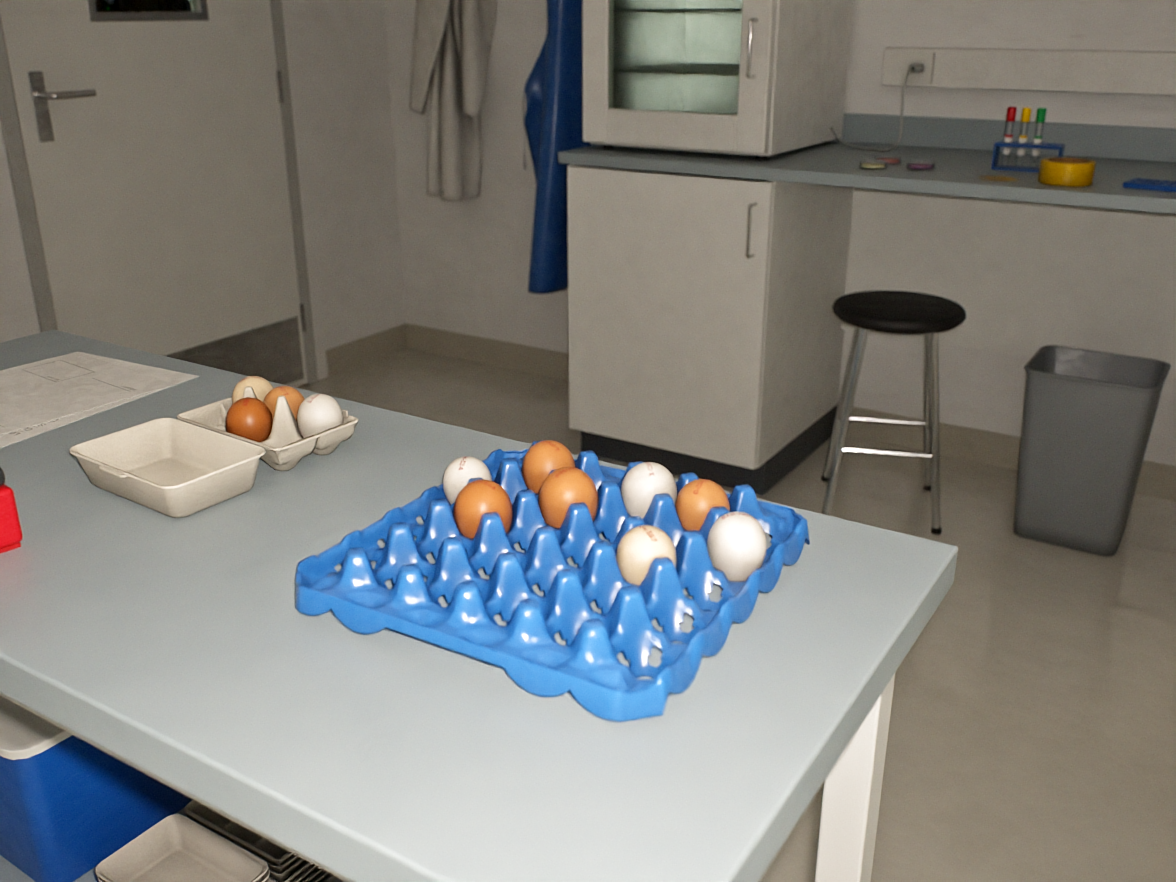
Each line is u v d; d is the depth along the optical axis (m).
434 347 4.289
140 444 1.020
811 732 0.646
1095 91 2.745
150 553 0.860
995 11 2.861
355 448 1.065
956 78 2.911
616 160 2.862
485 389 3.885
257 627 0.757
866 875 0.960
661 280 2.915
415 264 4.214
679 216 2.827
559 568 0.786
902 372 3.301
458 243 4.068
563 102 3.469
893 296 2.848
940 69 2.925
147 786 1.290
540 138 3.530
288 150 3.647
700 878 0.537
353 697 0.679
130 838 1.287
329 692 0.684
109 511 0.932
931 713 2.094
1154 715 2.087
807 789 0.626
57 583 0.815
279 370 3.804
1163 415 2.946
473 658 0.720
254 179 3.553
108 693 0.684
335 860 0.583
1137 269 2.842
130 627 0.757
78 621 0.765
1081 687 2.173
